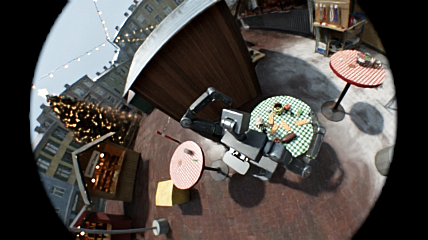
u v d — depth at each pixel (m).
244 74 1.914
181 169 1.265
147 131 5.966
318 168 1.013
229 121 0.430
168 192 1.696
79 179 1.637
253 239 0.948
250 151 0.503
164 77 1.653
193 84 1.889
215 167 2.056
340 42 1.219
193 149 1.338
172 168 1.375
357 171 0.594
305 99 1.634
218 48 1.468
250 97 2.420
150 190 2.871
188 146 1.427
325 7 0.840
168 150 3.445
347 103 1.034
